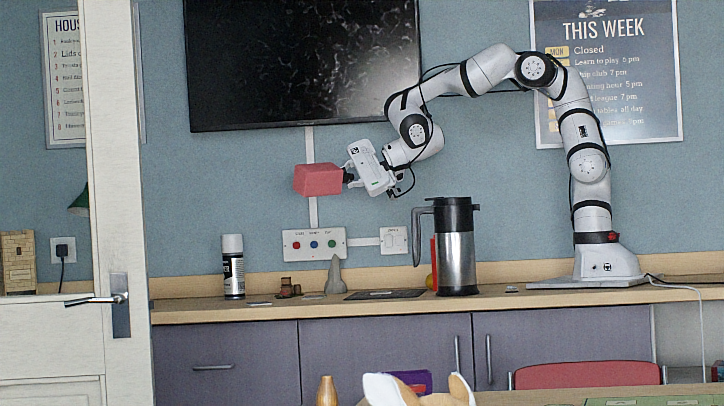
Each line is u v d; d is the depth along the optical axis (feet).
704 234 18.351
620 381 14.428
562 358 16.867
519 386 14.496
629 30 18.339
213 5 18.722
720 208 18.322
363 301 17.194
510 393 13.766
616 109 18.381
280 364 17.227
